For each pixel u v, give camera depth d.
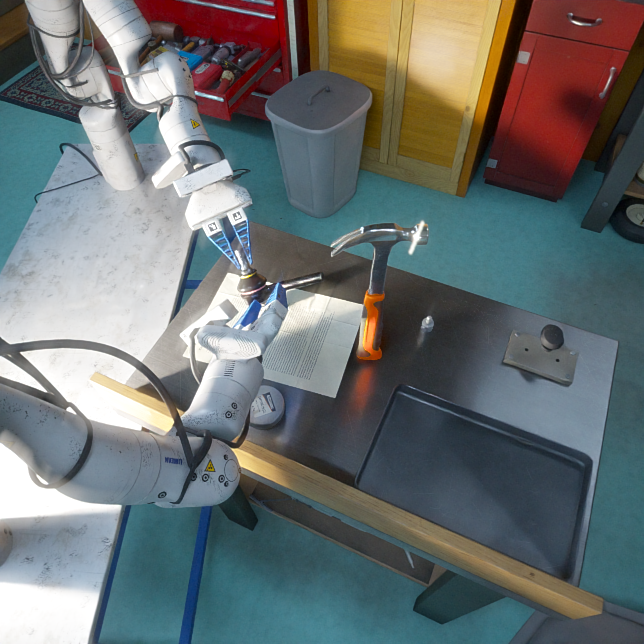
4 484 0.870
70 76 1.003
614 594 1.453
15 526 0.830
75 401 0.958
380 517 0.704
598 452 0.826
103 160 1.222
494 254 2.198
